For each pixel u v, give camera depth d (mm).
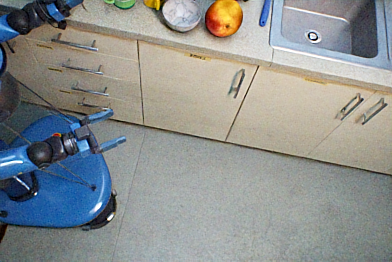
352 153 1809
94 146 995
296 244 1870
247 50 1228
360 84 1256
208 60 1307
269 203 1945
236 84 1419
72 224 1526
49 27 1284
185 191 1915
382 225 1973
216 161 2009
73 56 1426
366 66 1260
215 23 1153
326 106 1457
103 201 1576
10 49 1375
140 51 1325
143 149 1985
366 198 2028
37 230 1743
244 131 1782
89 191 1583
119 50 1341
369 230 1951
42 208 1528
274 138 1798
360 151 1774
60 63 1489
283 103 1489
